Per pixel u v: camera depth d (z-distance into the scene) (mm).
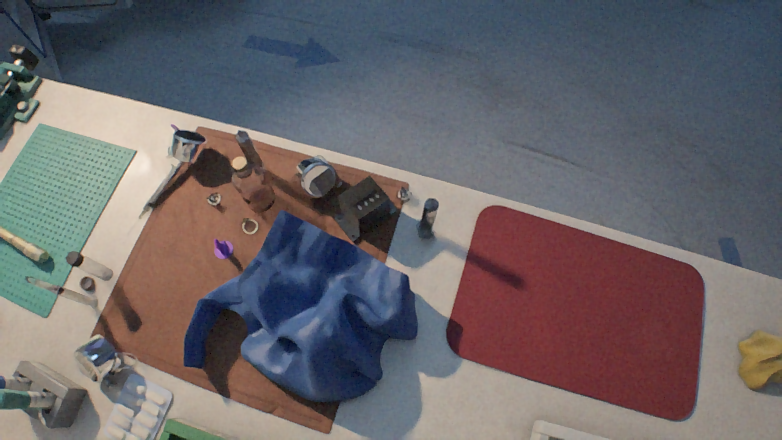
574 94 1761
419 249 545
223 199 568
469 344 496
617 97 1760
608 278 527
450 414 470
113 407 465
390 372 487
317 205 566
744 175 1623
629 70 1822
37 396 408
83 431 453
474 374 487
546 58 1836
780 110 1765
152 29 1897
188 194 571
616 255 539
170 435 431
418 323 509
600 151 1653
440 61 1818
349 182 579
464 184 1590
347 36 1870
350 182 579
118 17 1935
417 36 1874
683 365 484
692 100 1767
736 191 1593
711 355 492
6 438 444
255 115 1703
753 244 1504
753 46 1922
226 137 606
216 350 492
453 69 1801
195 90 1753
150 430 455
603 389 475
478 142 1661
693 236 1516
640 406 467
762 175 1625
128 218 558
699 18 1981
